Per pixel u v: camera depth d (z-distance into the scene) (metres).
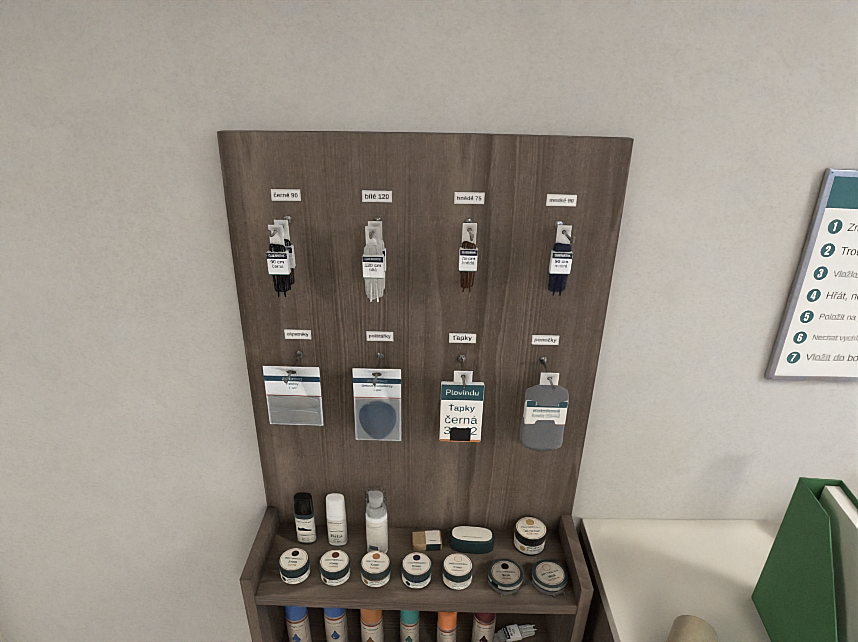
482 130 0.923
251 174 0.938
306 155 0.923
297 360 1.056
